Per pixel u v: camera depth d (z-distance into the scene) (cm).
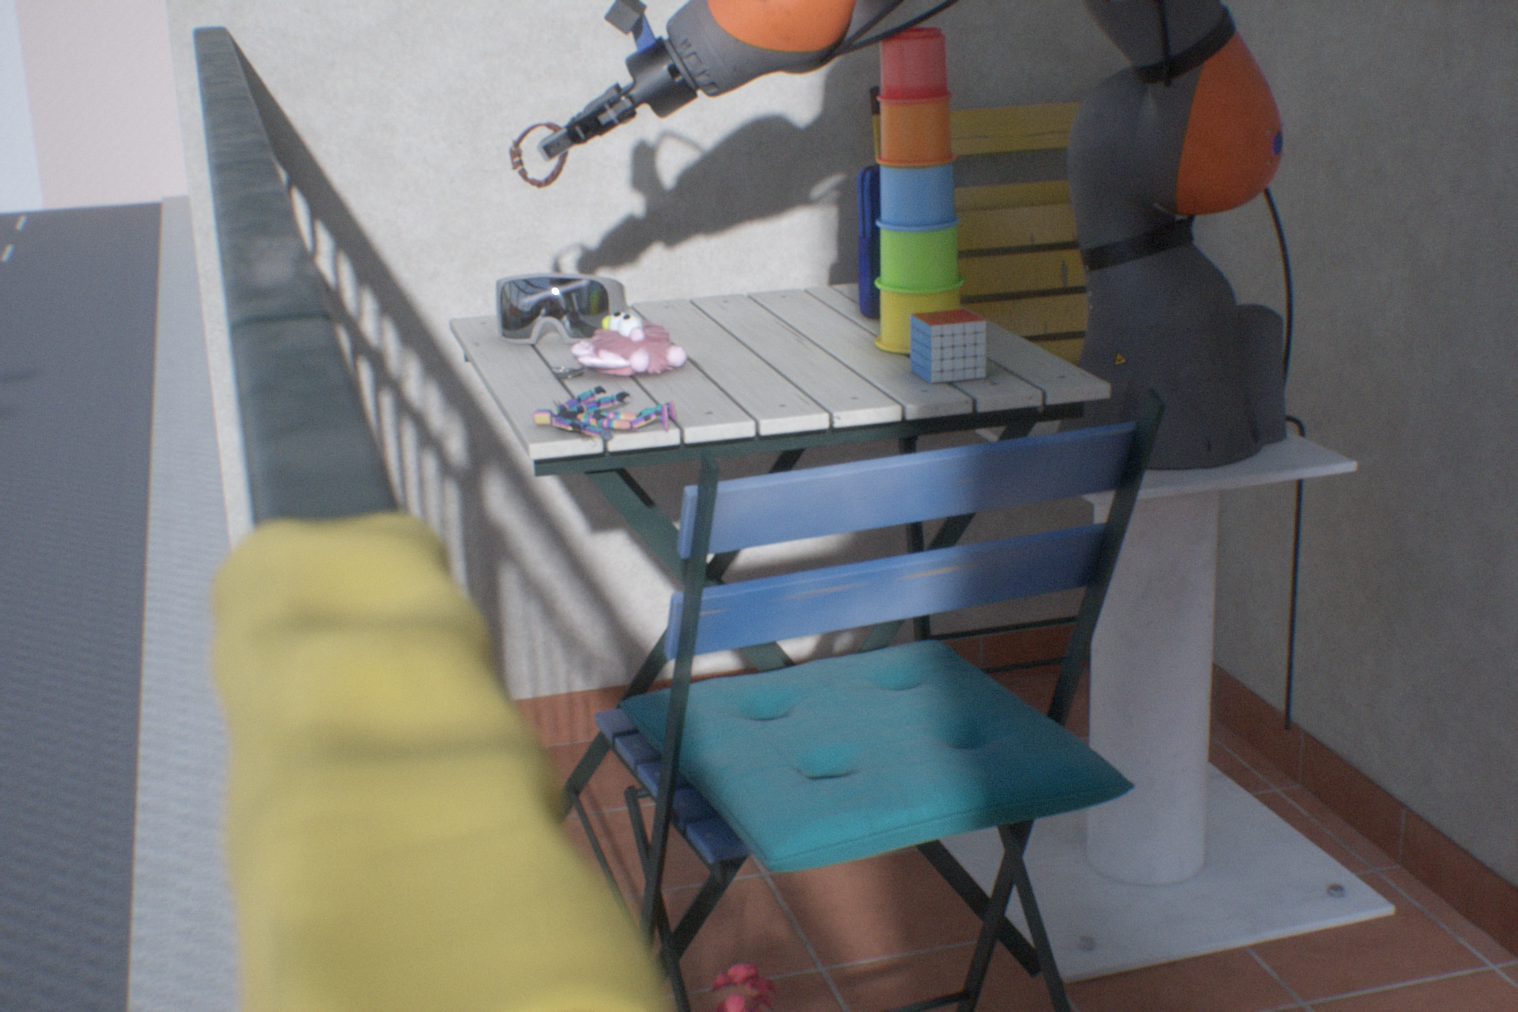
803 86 277.6
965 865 253.9
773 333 229.6
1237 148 216.0
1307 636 270.2
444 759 37.8
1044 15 284.4
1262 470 224.9
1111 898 244.3
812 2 201.1
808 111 278.9
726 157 277.5
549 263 274.8
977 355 205.5
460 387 276.3
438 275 271.1
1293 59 257.3
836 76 278.5
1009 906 243.1
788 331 230.4
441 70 263.4
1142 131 218.9
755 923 243.5
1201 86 213.2
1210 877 248.6
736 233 281.0
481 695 41.7
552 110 269.0
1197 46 211.6
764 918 244.6
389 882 34.2
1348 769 261.9
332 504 56.8
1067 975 227.9
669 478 288.7
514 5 263.7
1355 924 239.0
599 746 258.1
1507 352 221.0
